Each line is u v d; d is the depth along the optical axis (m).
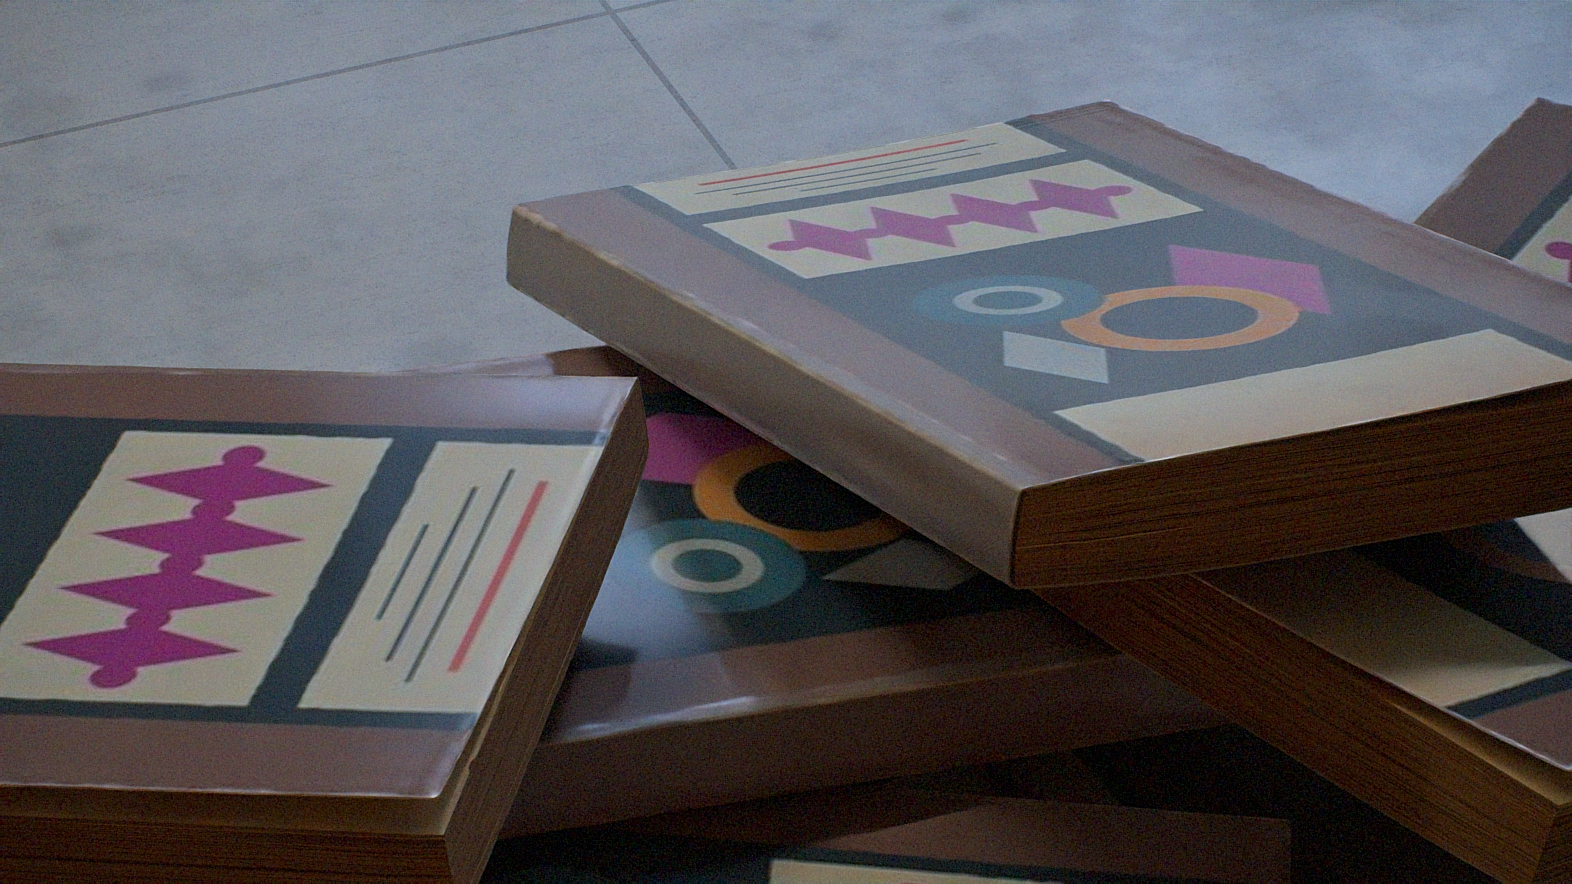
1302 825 0.691
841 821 0.616
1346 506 0.597
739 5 0.880
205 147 0.838
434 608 0.583
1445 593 0.615
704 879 0.604
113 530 0.608
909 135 0.844
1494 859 0.579
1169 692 0.635
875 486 0.612
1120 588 0.623
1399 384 0.610
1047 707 0.629
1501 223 0.785
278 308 0.797
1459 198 0.792
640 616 0.633
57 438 0.631
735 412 0.652
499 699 0.568
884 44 0.869
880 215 0.711
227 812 0.552
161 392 0.641
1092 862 0.609
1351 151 0.841
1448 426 0.601
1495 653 0.599
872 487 0.613
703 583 0.642
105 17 0.874
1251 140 0.844
